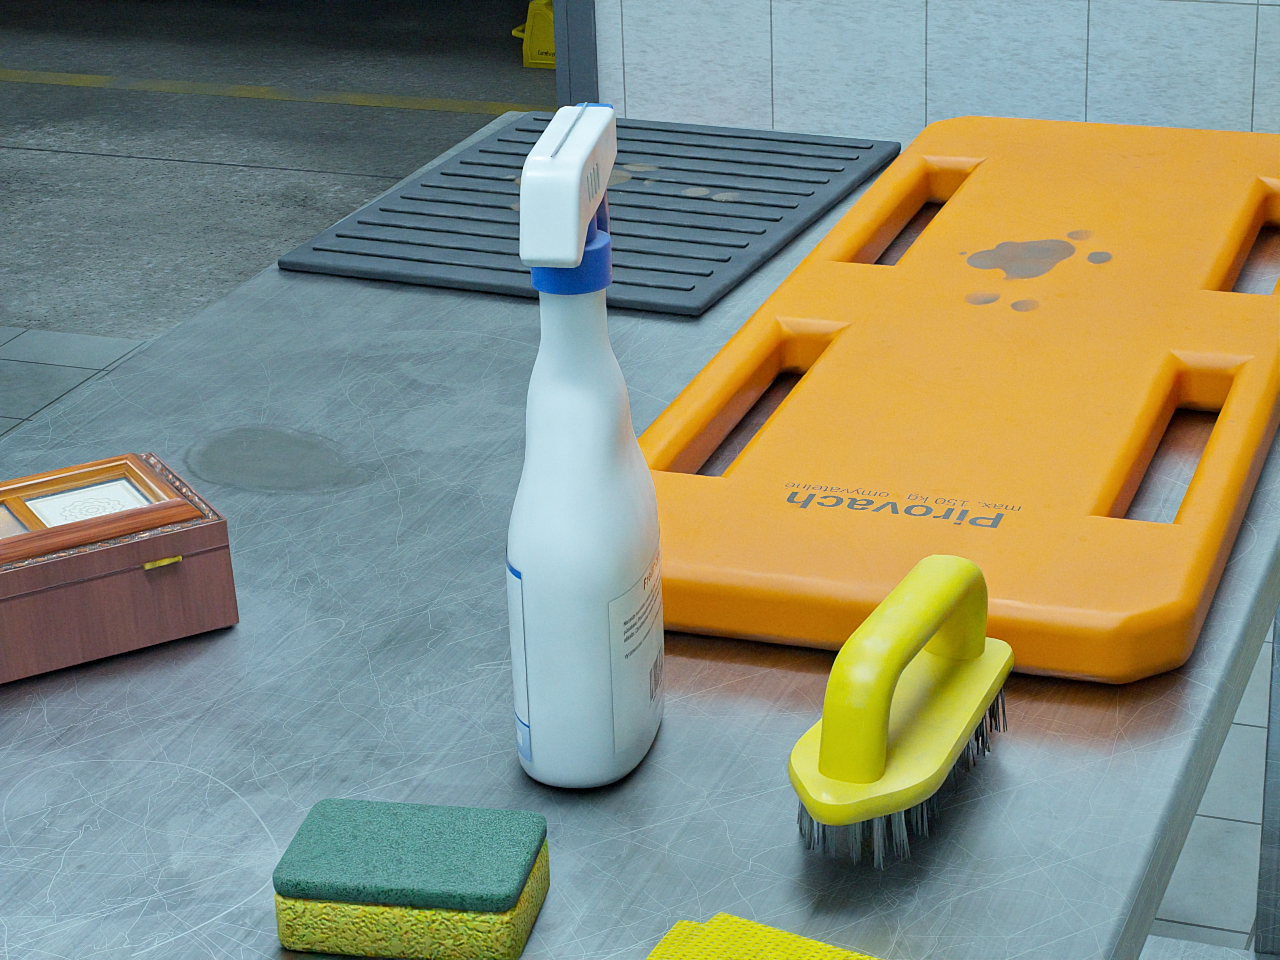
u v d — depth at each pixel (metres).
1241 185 1.808
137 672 1.286
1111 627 1.226
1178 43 3.309
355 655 1.295
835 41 3.461
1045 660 1.239
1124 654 1.229
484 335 1.694
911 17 3.414
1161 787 1.155
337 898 1.046
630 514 1.146
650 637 1.177
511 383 1.617
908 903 1.078
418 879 1.045
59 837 1.147
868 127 3.488
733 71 3.525
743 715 1.227
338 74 5.507
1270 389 1.478
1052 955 1.041
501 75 5.457
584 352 1.130
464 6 6.013
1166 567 1.271
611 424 1.136
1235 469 1.377
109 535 1.288
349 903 1.047
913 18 3.414
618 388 1.141
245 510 1.457
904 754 1.114
